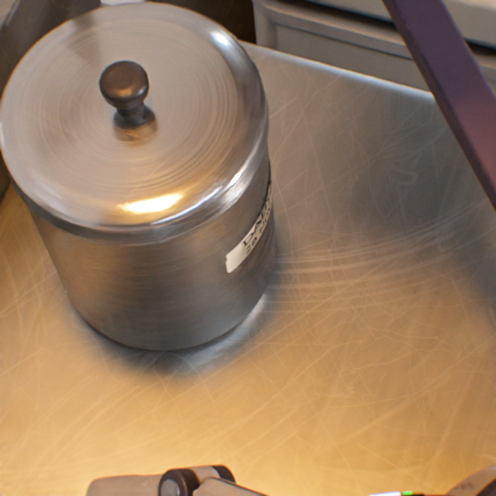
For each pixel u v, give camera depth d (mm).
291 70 798
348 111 781
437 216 745
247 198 612
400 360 706
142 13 627
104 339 723
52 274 744
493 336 708
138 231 577
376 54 912
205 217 586
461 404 692
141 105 597
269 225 679
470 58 619
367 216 748
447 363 703
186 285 640
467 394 694
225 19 1222
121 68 582
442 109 629
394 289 725
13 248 754
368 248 738
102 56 615
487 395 693
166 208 577
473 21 840
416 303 720
